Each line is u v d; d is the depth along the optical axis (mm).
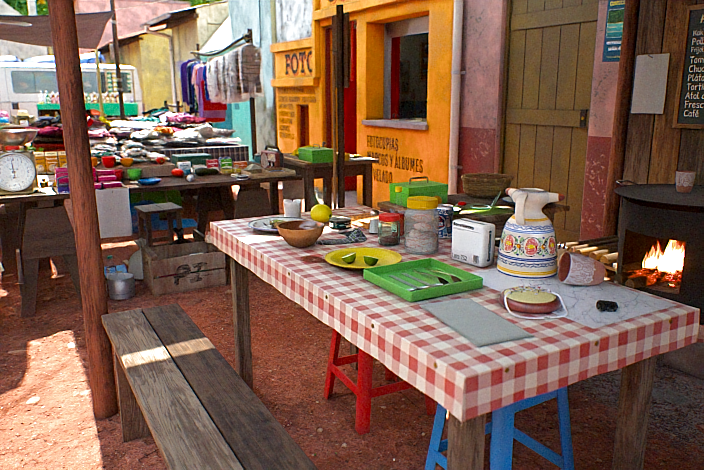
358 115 6678
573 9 4171
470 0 4961
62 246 3462
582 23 4132
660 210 2664
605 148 4004
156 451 2157
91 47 7549
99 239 2257
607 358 1295
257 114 9350
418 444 2195
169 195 5989
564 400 1749
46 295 3832
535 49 4517
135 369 1804
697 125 3180
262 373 2756
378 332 1346
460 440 1217
